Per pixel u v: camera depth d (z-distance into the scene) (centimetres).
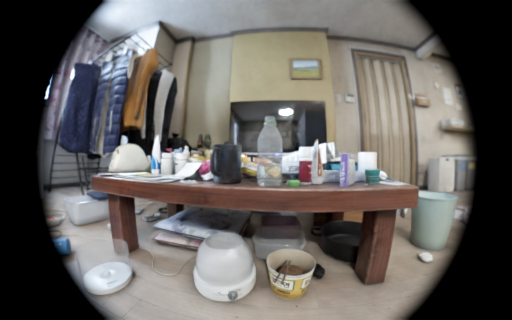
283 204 35.9
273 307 34.4
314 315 30.8
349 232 73.9
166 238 63.4
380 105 202.0
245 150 173.6
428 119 181.9
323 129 163.9
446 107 176.5
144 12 147.5
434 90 180.0
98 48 162.5
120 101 96.4
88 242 51.2
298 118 167.5
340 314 29.8
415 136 184.4
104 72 102.7
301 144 166.5
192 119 214.4
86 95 99.9
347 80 200.0
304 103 167.0
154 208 114.9
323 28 187.2
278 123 170.0
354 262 50.6
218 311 32.4
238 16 175.6
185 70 210.4
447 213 44.7
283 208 35.9
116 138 95.9
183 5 149.3
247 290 38.9
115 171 52.3
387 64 198.6
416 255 47.3
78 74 89.9
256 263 55.6
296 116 167.8
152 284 38.3
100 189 43.4
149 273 43.0
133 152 60.9
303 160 41.8
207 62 214.4
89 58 157.8
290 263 47.6
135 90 109.4
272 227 75.2
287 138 168.4
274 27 195.5
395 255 50.9
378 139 199.0
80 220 63.9
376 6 132.9
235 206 37.3
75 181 158.1
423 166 182.2
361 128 196.0
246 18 179.5
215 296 35.6
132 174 46.6
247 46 203.6
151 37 171.8
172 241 62.7
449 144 175.4
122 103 97.4
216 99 210.7
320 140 164.1
